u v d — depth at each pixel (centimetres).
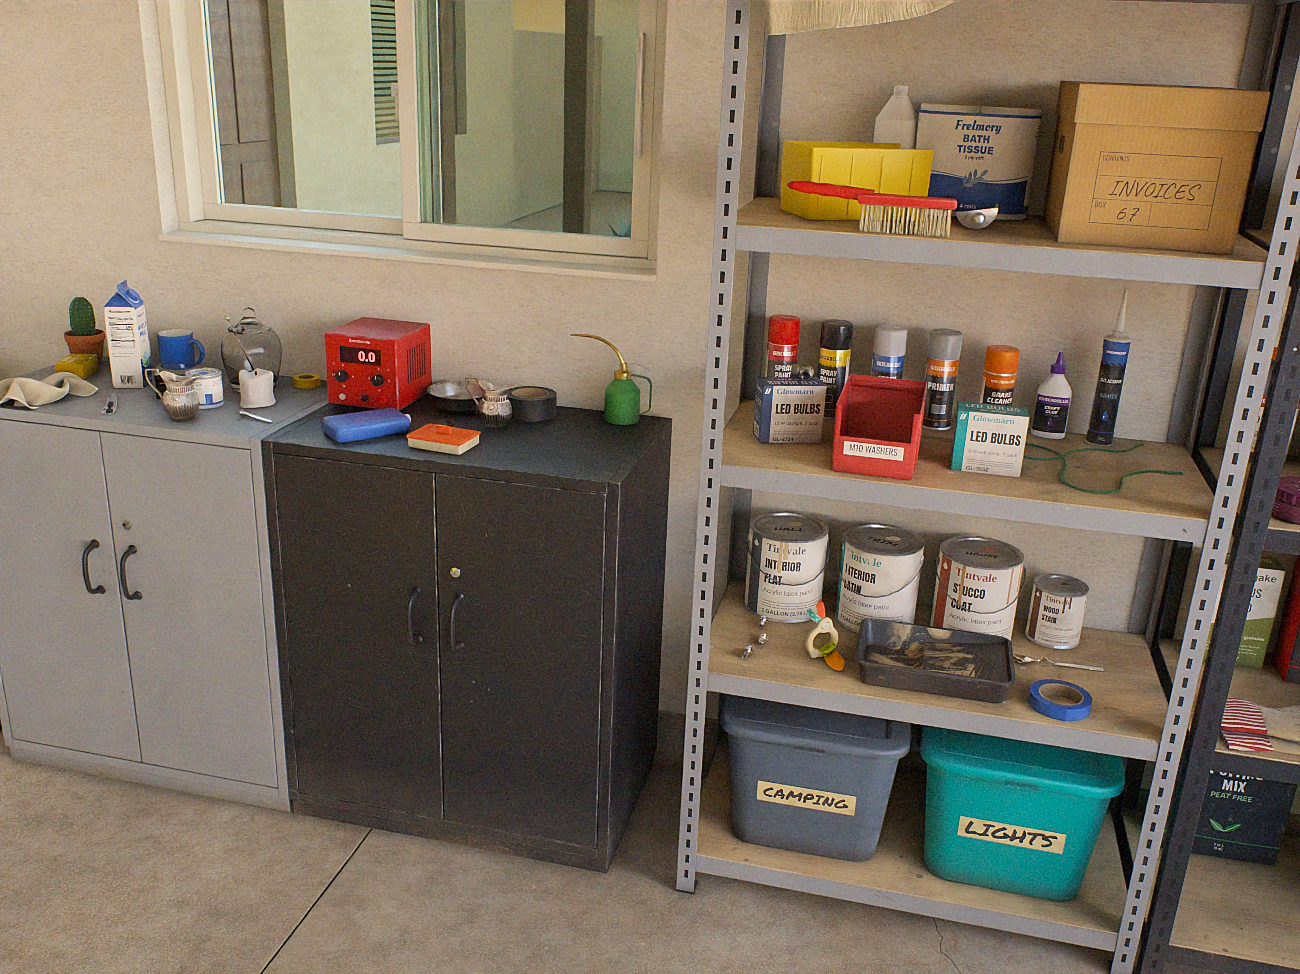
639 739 270.7
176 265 281.1
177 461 244.7
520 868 255.1
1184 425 237.8
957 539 250.0
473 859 257.3
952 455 217.0
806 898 249.7
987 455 215.5
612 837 254.5
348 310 274.3
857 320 247.0
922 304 242.8
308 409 258.7
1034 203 231.3
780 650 240.6
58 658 270.5
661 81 246.5
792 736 234.9
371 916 239.4
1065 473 218.7
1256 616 237.8
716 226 201.6
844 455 212.7
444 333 270.4
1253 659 240.9
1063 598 242.1
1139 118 186.4
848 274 244.3
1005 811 230.8
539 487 226.8
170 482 246.9
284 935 233.4
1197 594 202.9
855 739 234.7
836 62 231.4
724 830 254.1
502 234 266.6
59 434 249.6
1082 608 244.3
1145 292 231.8
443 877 251.3
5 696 278.7
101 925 234.1
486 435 246.5
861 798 238.2
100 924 234.3
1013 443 213.7
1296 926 232.9
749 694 230.5
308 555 244.7
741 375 252.6
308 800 266.8
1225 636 204.1
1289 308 186.7
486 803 255.0
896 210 213.4
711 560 222.6
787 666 234.4
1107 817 264.2
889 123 223.7
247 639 255.8
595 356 263.5
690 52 237.3
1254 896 240.9
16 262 291.5
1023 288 237.0
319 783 264.4
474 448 238.3
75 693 272.8
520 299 263.3
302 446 236.4
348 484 236.7
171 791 276.0
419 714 251.4
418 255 264.3
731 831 253.9
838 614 253.5
